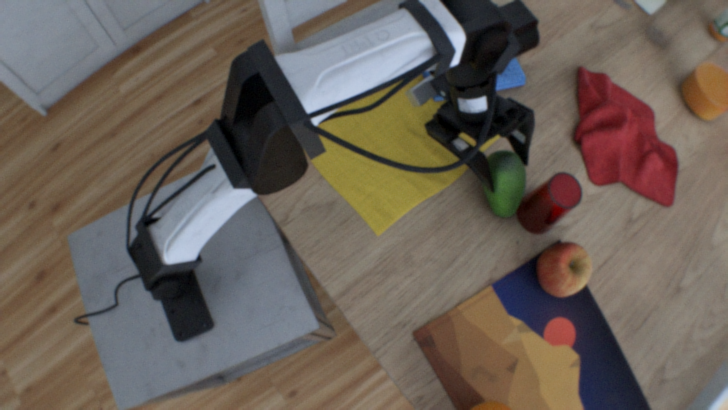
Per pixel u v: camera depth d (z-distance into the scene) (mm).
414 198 632
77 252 695
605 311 577
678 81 709
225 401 1230
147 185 1446
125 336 651
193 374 635
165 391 626
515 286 590
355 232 618
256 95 394
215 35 1643
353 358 1273
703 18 769
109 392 1227
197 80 1575
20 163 1484
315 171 647
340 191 636
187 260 547
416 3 384
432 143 659
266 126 352
